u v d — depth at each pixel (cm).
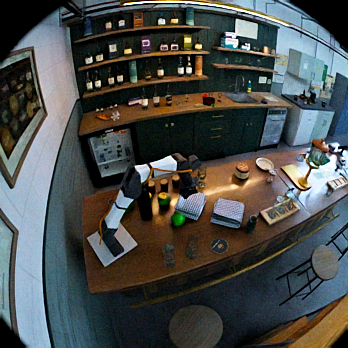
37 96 90.6
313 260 117.7
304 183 130.8
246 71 263.5
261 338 127.5
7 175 55.2
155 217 117.0
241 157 312.8
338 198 124.2
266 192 129.9
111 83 207.9
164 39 189.5
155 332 143.2
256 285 172.5
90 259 96.7
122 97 241.8
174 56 221.3
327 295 148.6
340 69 289.4
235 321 148.4
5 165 55.3
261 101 258.4
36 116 90.7
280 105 259.1
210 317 98.5
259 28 207.4
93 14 142.9
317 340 54.8
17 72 58.8
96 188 267.0
